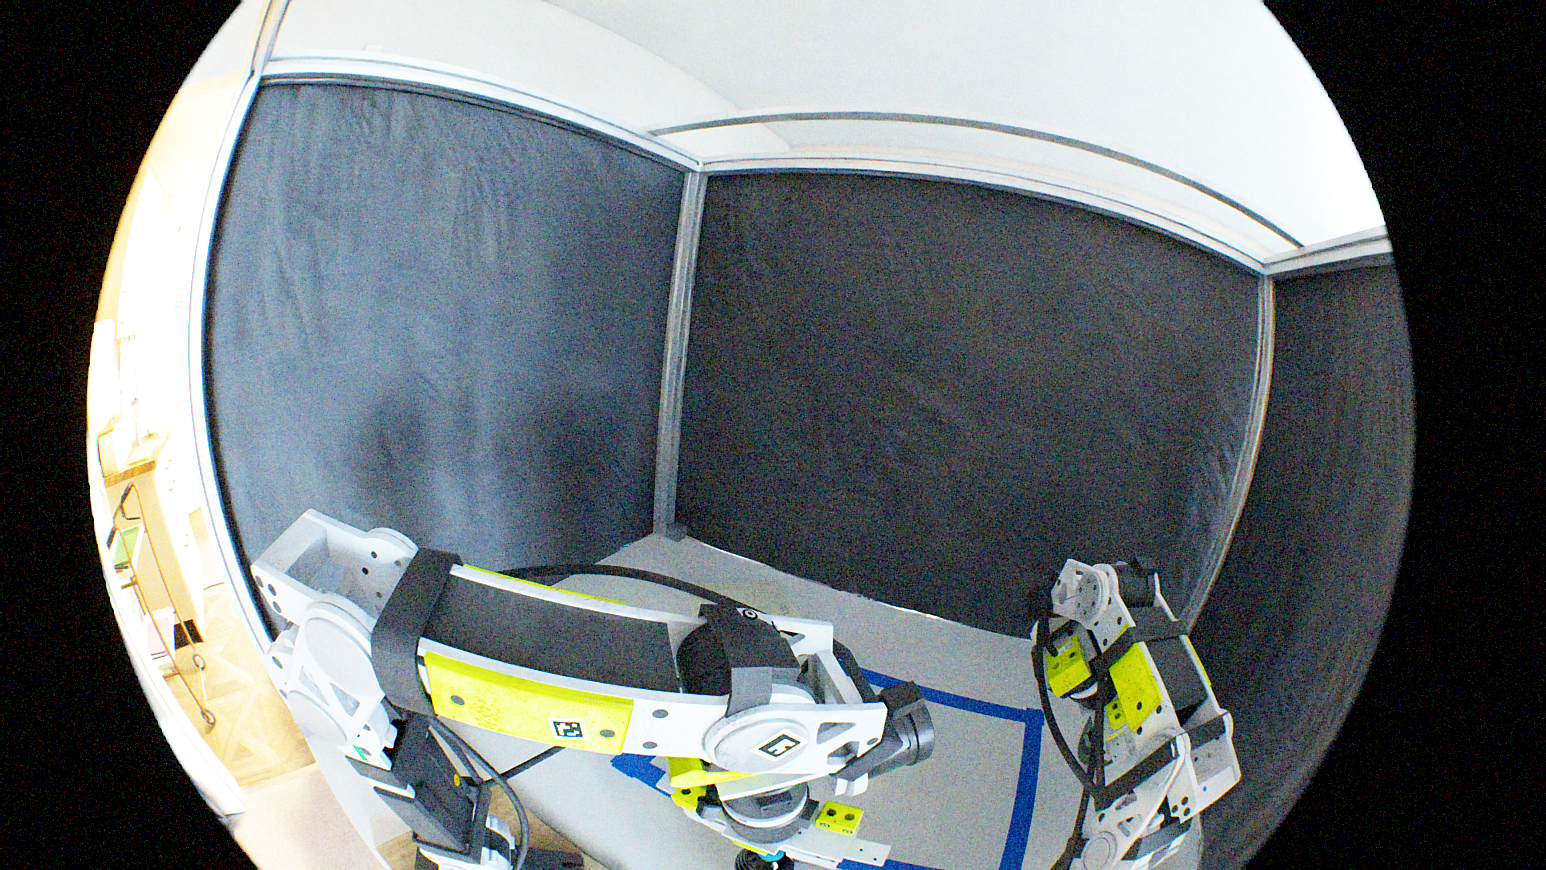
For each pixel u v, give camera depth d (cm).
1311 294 26.1
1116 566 29.6
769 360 102.3
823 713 17.3
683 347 109.3
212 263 19.7
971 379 83.4
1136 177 137.1
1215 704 13.6
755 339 102.7
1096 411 71.9
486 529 73.7
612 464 102.0
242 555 29.2
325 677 11.2
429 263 53.6
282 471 36.6
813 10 98.3
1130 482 69.7
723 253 103.0
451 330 60.1
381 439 52.1
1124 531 70.8
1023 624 83.8
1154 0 29.7
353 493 48.5
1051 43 77.0
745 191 97.5
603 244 84.8
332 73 23.0
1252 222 96.3
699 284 107.0
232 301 24.7
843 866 35.8
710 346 108.6
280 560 11.6
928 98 145.7
